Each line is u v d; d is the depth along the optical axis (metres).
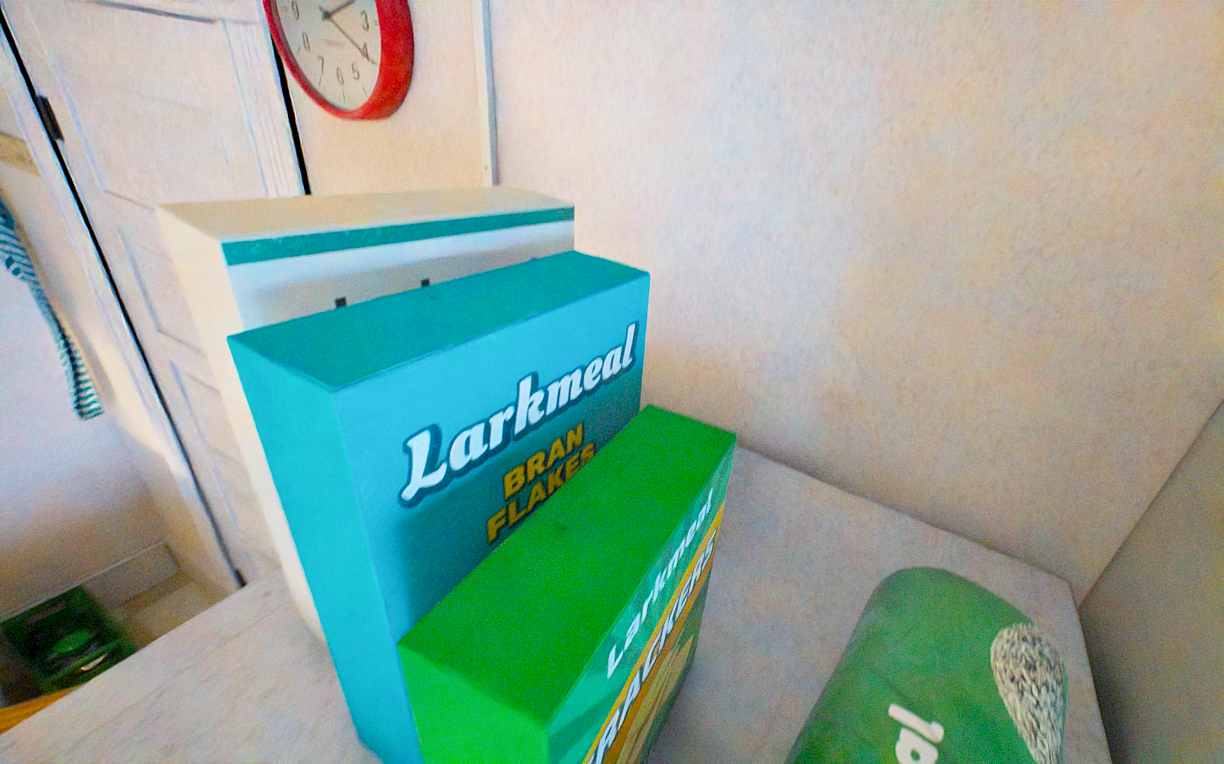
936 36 0.407
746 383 0.603
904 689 0.240
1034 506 0.510
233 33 0.736
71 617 1.778
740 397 0.614
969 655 0.261
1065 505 0.497
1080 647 0.423
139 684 0.299
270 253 0.212
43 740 0.271
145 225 1.123
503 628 0.159
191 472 1.577
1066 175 0.404
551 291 0.253
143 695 0.295
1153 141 0.375
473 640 0.154
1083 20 0.367
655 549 0.195
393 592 0.202
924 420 0.527
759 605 0.411
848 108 0.452
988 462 0.514
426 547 0.210
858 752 0.216
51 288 1.543
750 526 0.488
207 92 0.848
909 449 0.545
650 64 0.513
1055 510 0.503
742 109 0.491
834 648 0.388
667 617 0.238
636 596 0.180
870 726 0.226
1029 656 0.270
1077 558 0.511
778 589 0.428
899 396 0.529
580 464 0.300
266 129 0.786
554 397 0.256
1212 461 0.399
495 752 0.154
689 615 0.292
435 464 0.200
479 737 0.154
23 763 0.261
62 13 0.951
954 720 0.229
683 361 0.631
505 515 0.251
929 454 0.538
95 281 1.318
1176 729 0.344
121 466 1.823
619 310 0.285
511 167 0.635
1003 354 0.471
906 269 0.480
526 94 0.588
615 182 0.580
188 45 0.824
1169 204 0.384
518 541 0.189
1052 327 0.446
